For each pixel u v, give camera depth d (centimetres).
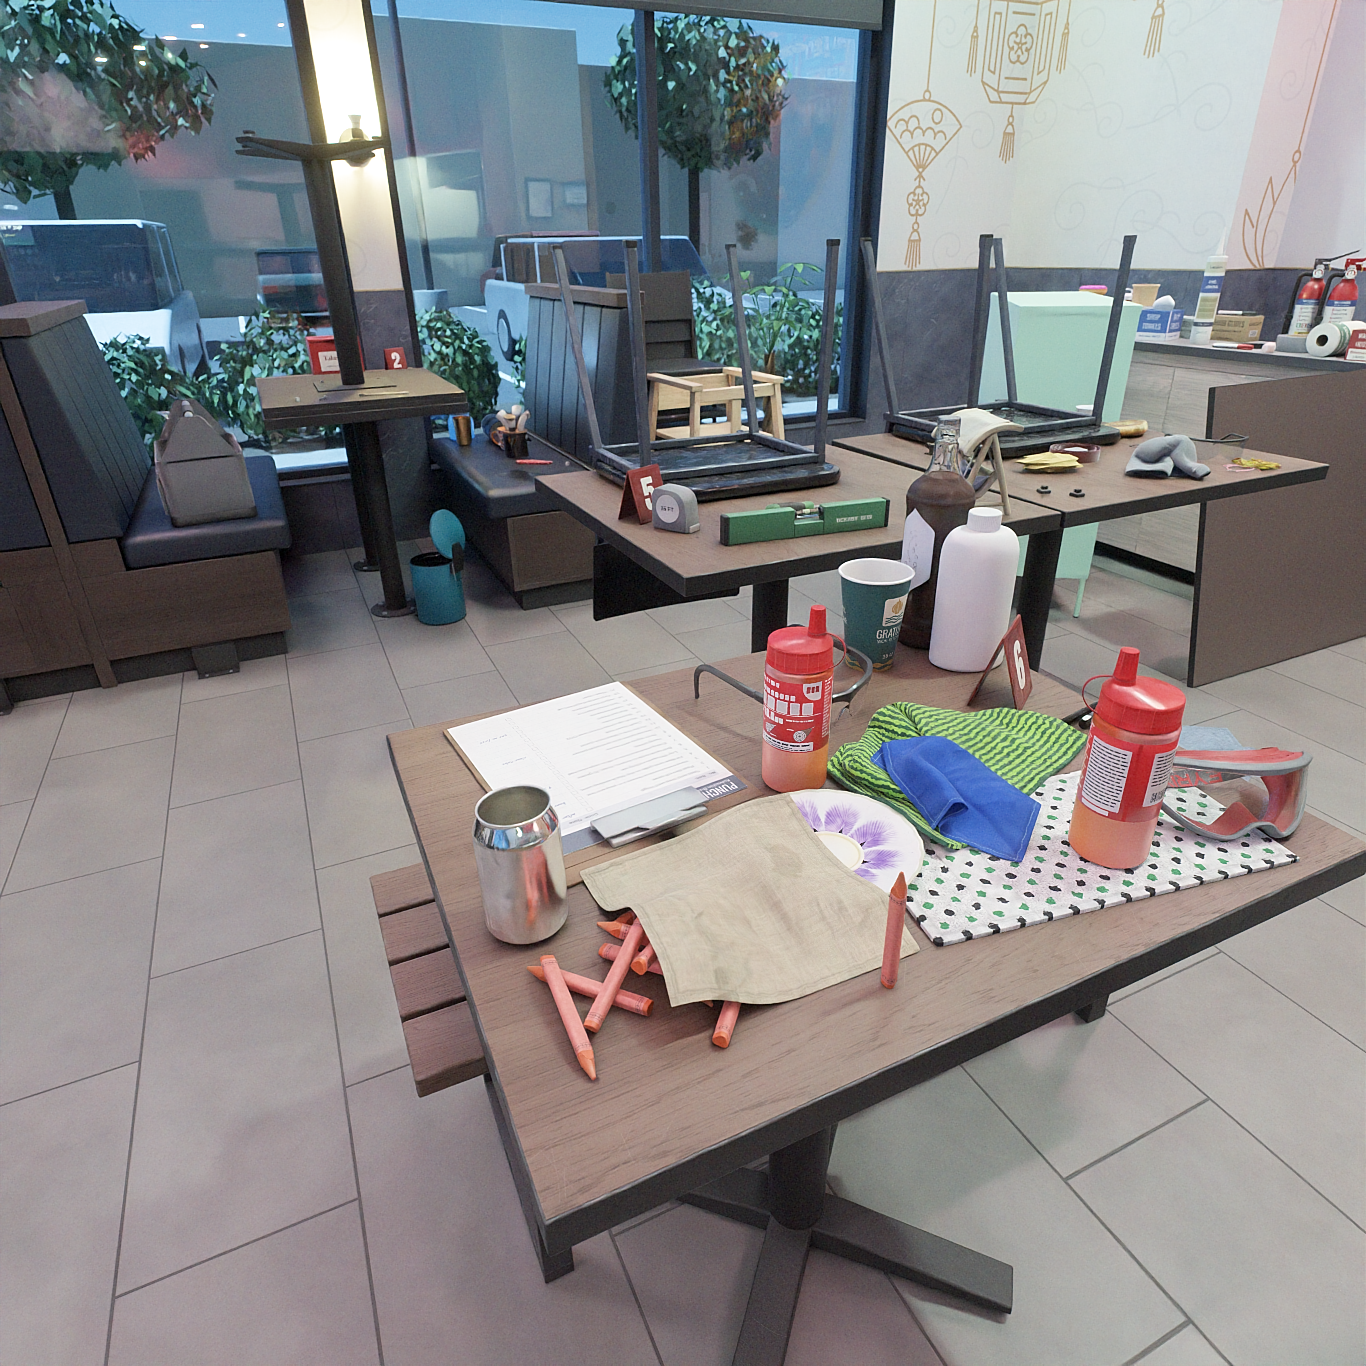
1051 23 430.8
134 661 274.4
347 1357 106.2
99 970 164.7
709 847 76.9
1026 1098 136.4
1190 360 313.6
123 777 225.6
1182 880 72.6
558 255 186.9
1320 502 263.3
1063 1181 124.3
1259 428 244.5
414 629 310.3
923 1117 133.8
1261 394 241.7
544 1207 49.3
